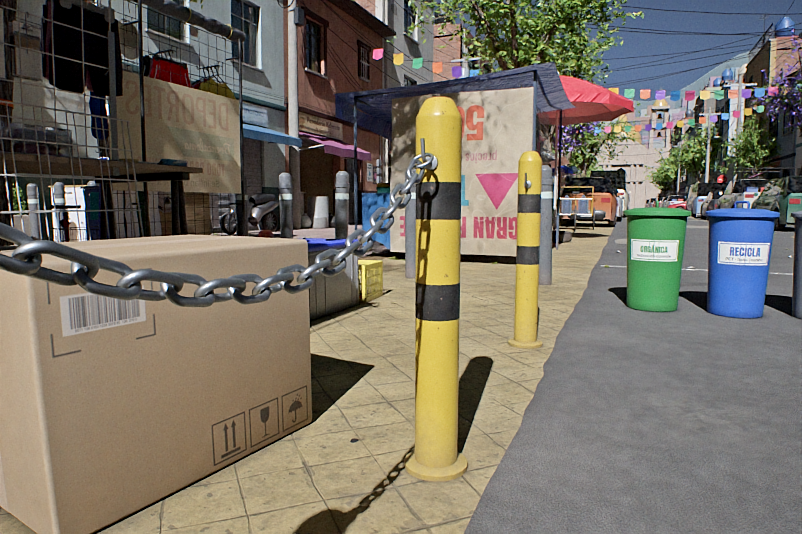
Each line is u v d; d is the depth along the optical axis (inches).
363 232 33.19
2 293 34.93
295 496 43.27
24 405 34.90
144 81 141.12
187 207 179.54
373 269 134.92
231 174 175.52
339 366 79.16
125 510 39.27
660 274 117.50
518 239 89.03
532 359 82.62
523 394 67.19
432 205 44.03
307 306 56.24
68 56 62.14
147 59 147.64
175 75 153.64
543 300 134.40
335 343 92.46
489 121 210.01
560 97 237.19
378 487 44.80
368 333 99.77
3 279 34.61
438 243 44.31
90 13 64.58
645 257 118.49
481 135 211.51
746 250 109.14
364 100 238.64
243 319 48.64
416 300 46.29
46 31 62.54
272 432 52.75
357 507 41.73
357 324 107.34
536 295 89.38
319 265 27.32
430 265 44.67
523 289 89.00
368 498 43.06
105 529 38.03
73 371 35.48
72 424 35.56
